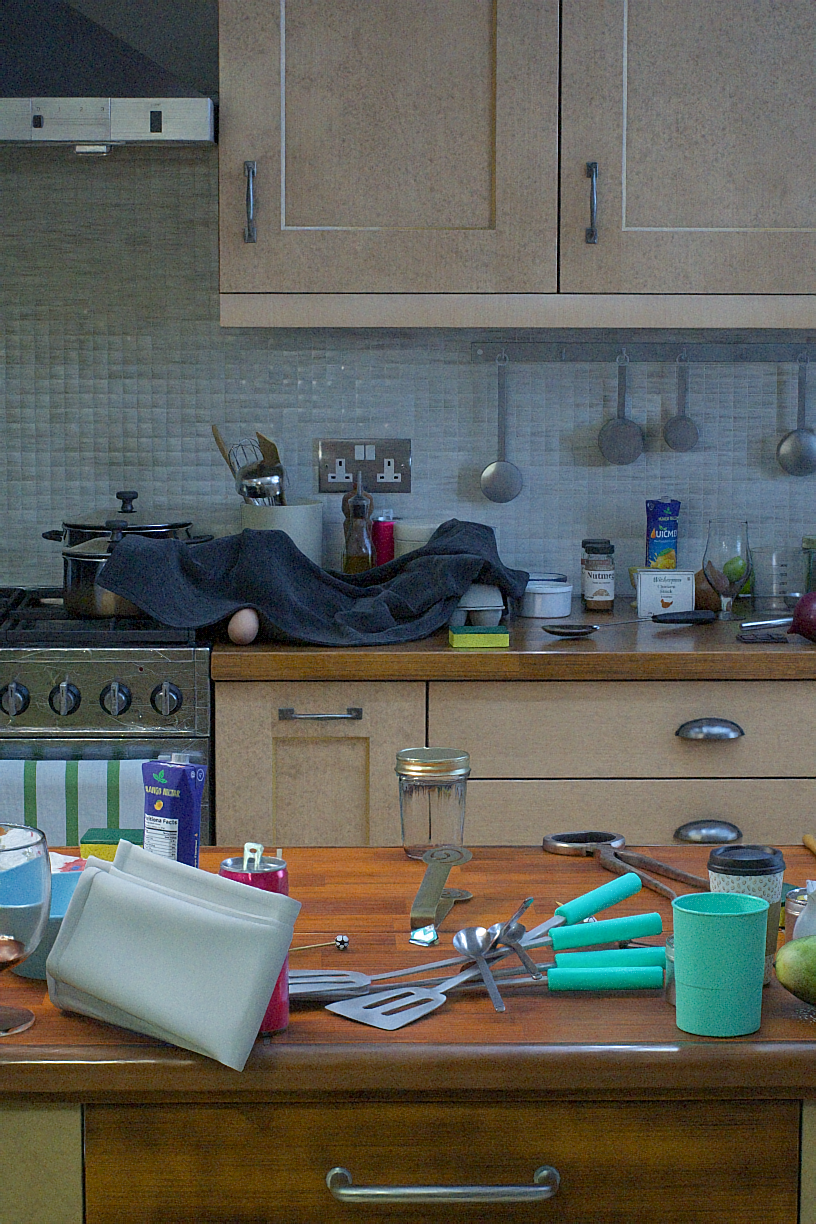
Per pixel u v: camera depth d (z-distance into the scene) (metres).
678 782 4.435
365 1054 2.365
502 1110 2.399
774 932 2.549
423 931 2.706
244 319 4.597
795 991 2.459
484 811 4.432
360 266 4.588
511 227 4.587
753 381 4.959
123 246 4.904
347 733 4.412
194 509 4.962
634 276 4.601
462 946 2.547
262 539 4.577
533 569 4.990
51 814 4.340
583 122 4.569
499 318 4.607
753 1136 2.407
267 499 4.933
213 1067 2.358
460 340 4.938
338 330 4.931
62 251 4.903
